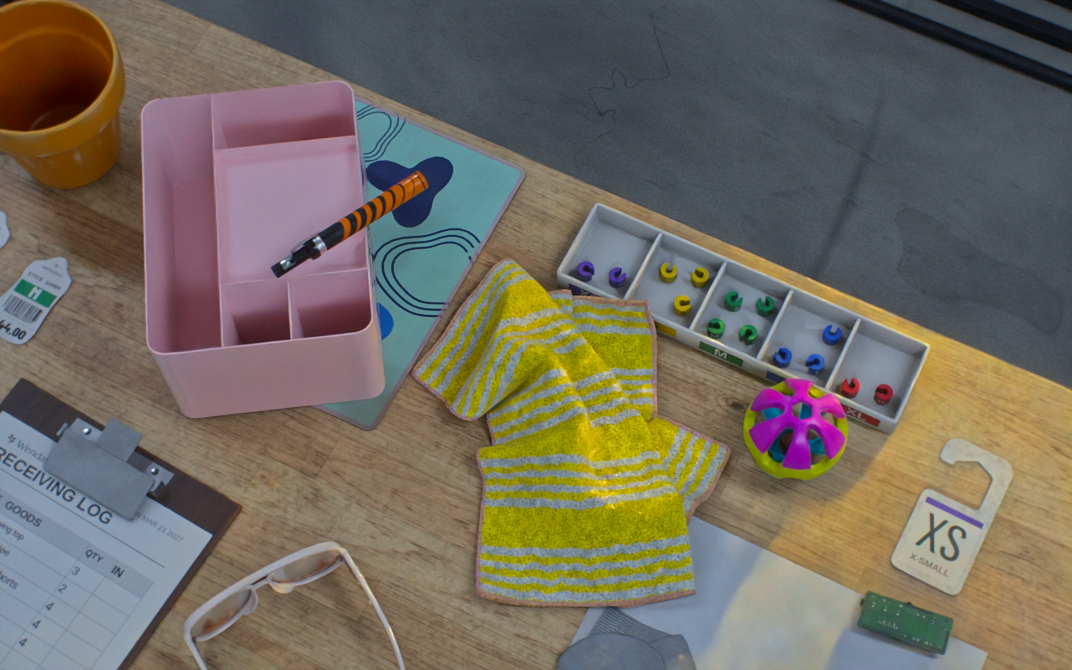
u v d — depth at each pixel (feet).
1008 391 4.718
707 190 8.450
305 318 4.613
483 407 4.602
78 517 4.544
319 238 4.395
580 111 8.658
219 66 5.203
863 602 4.404
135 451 4.630
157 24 5.273
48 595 4.448
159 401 4.707
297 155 4.614
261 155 4.614
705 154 8.543
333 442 4.652
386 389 4.713
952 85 8.726
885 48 8.828
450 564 4.497
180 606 4.447
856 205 8.411
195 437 4.659
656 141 8.577
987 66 8.778
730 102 8.681
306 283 4.440
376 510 4.565
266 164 4.602
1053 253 8.290
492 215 4.959
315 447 4.646
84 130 4.663
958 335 8.093
